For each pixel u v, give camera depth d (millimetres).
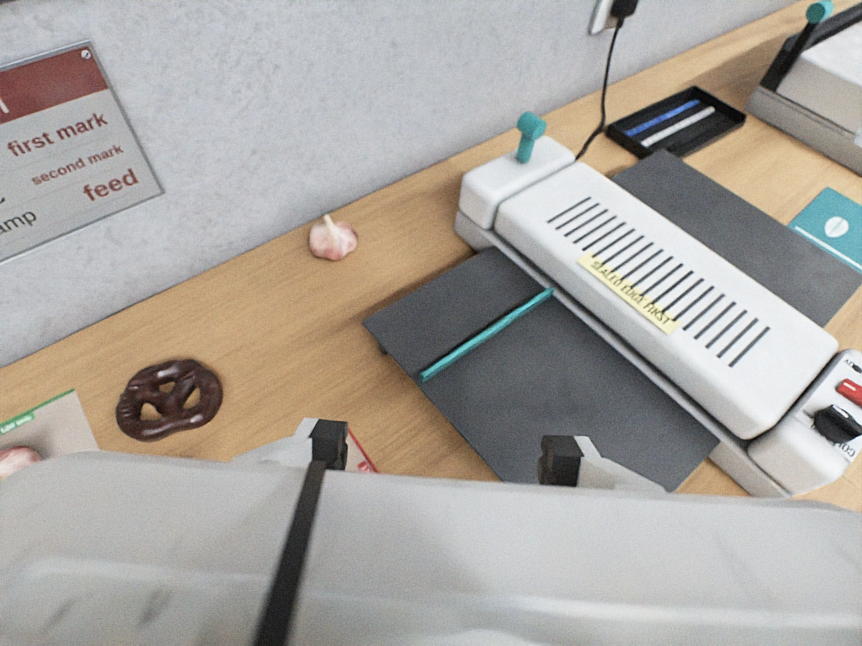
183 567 83
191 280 561
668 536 97
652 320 437
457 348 473
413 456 457
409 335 479
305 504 94
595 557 91
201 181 487
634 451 422
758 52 968
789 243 586
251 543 90
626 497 111
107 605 77
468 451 462
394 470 448
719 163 742
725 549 94
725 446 435
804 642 76
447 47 567
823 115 744
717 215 608
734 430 418
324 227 568
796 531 100
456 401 441
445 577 84
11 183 380
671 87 865
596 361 473
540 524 100
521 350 476
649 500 109
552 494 110
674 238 500
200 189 493
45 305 471
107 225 456
